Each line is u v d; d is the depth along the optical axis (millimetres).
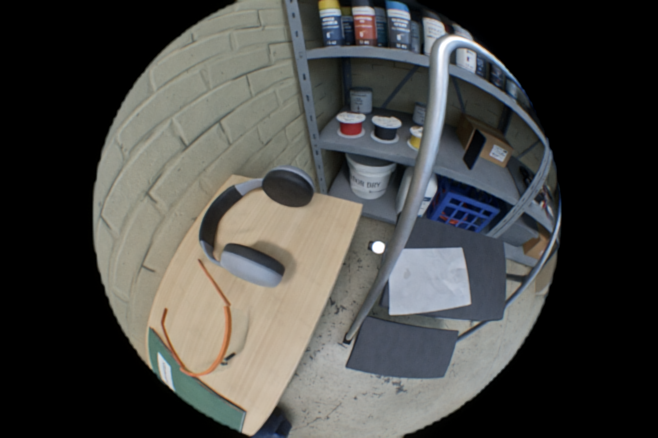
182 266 226
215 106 239
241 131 329
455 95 519
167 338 122
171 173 206
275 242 240
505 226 473
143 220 167
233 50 192
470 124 449
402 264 346
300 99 486
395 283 324
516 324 372
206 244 216
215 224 260
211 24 84
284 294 196
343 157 1141
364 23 227
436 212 674
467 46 60
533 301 364
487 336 450
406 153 517
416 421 225
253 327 172
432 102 134
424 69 496
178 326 162
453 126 648
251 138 366
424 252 353
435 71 110
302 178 220
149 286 177
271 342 161
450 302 277
